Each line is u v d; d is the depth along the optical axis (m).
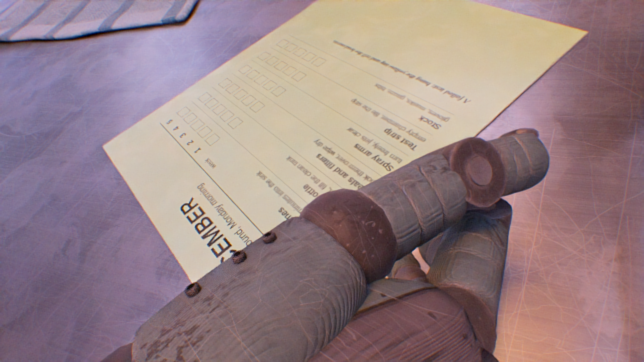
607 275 0.168
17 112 0.388
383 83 0.277
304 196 0.233
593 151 0.206
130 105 0.345
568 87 0.236
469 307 0.079
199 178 0.264
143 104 0.340
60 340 0.216
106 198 0.278
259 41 0.353
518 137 0.104
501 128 0.230
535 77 0.245
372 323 0.070
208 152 0.278
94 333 0.213
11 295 0.245
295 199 0.233
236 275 0.068
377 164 0.234
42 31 0.487
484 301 0.084
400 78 0.276
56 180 0.305
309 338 0.064
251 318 0.062
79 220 0.271
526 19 0.281
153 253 0.237
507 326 0.166
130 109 0.341
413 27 0.308
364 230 0.078
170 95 0.338
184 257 0.227
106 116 0.343
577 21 0.269
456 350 0.070
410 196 0.085
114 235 0.254
